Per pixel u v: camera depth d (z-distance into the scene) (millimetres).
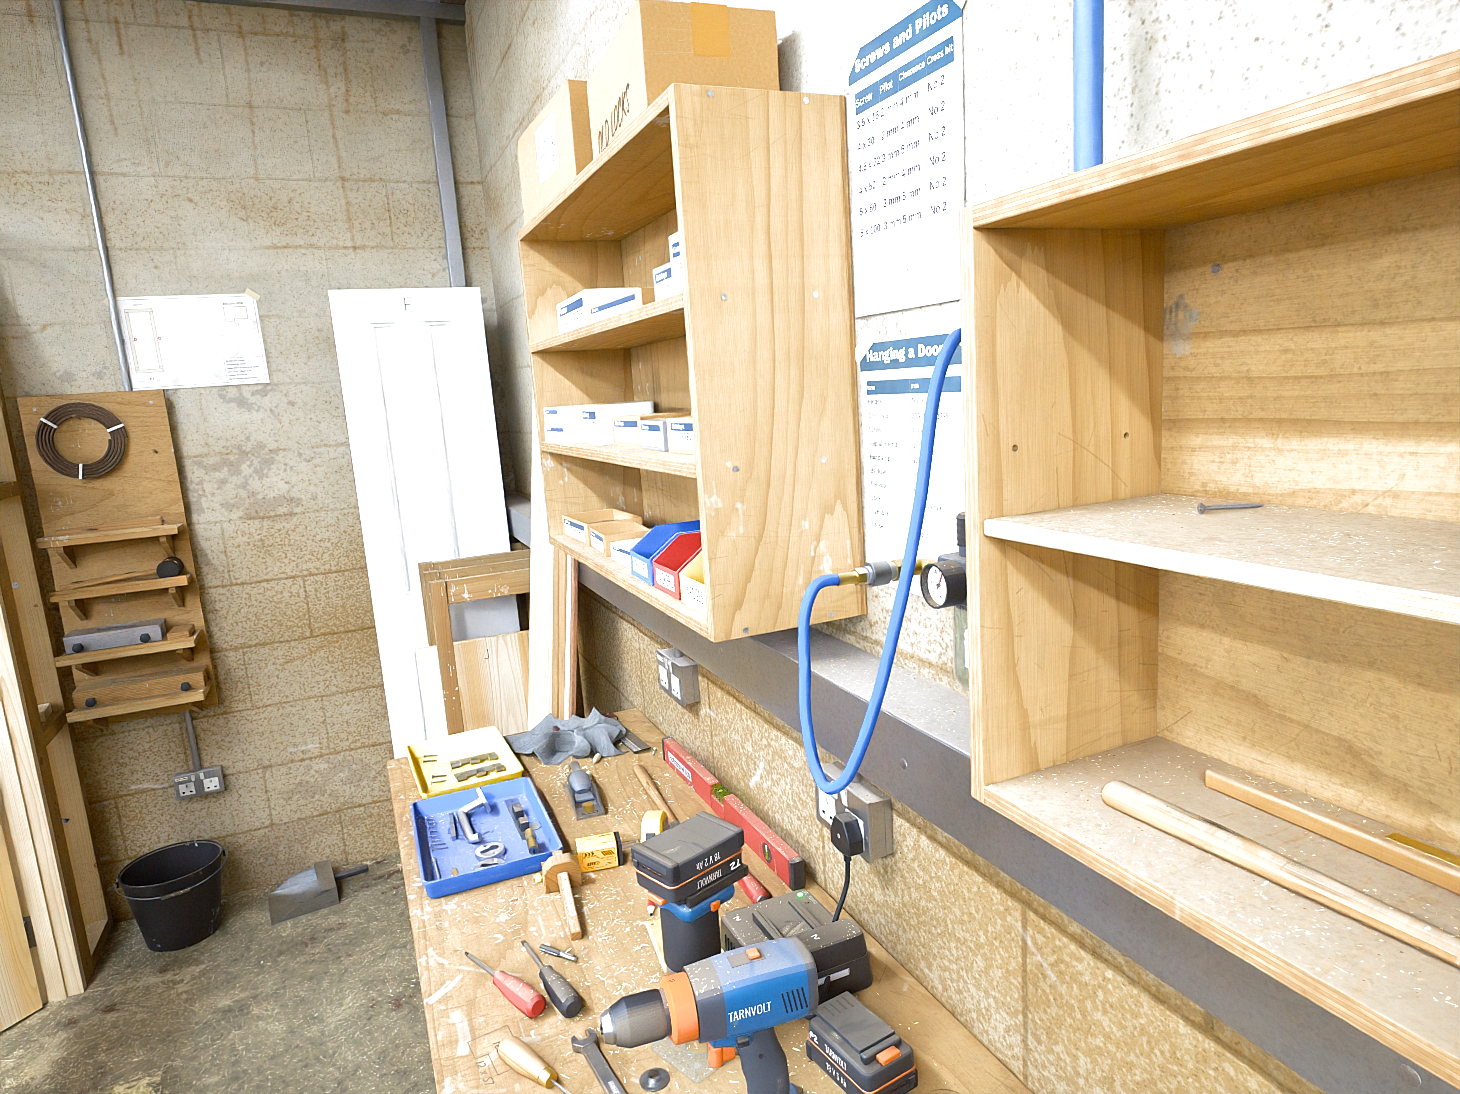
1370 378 568
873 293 1066
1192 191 535
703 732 1845
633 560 1432
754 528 1100
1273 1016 587
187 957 2891
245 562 3132
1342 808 621
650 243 1724
